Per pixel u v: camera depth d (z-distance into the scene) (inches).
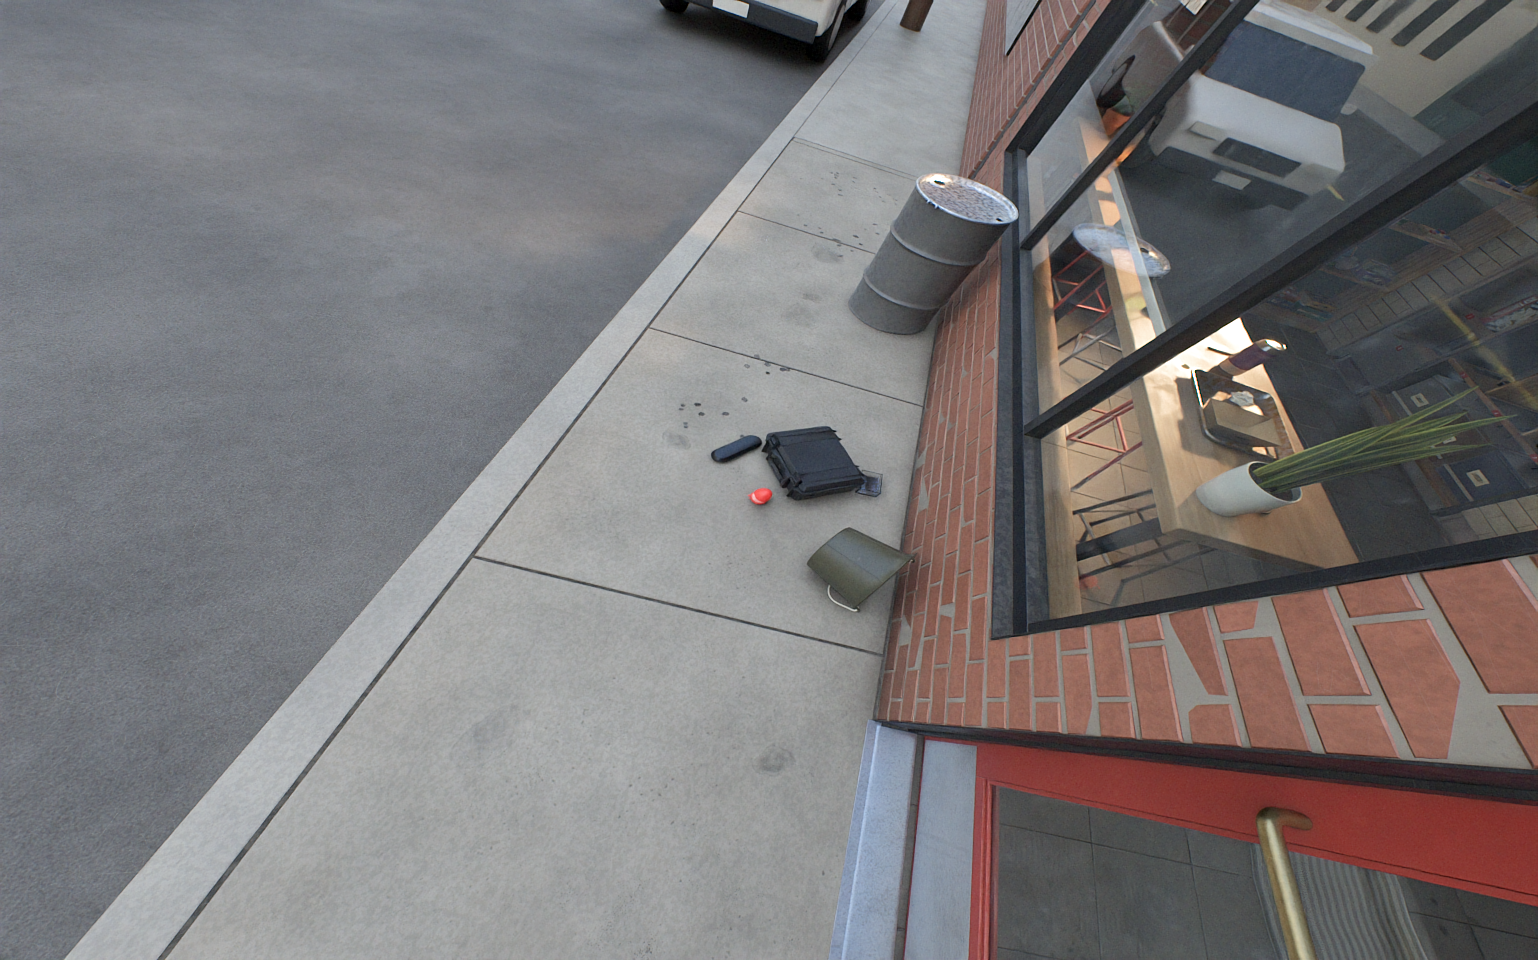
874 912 50.03
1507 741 17.98
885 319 102.79
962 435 73.15
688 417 80.72
